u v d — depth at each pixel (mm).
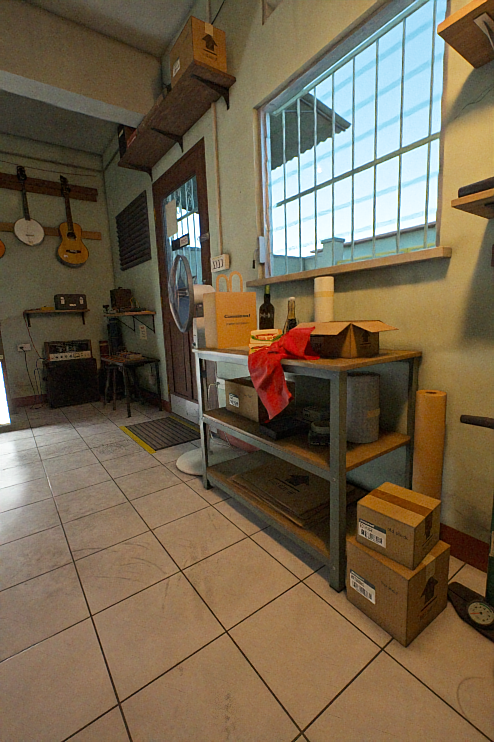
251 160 1875
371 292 1381
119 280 4078
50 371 3578
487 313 1064
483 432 1115
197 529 1467
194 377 2796
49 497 1790
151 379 3488
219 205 2171
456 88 1056
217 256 2208
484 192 825
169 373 3197
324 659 895
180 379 3027
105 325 4235
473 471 1155
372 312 1389
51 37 2162
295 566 1229
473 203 863
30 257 3708
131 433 2744
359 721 757
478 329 1090
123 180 3539
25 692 845
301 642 944
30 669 901
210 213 2277
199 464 2032
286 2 1545
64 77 2225
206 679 858
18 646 967
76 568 1267
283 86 1654
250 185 1908
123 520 1557
